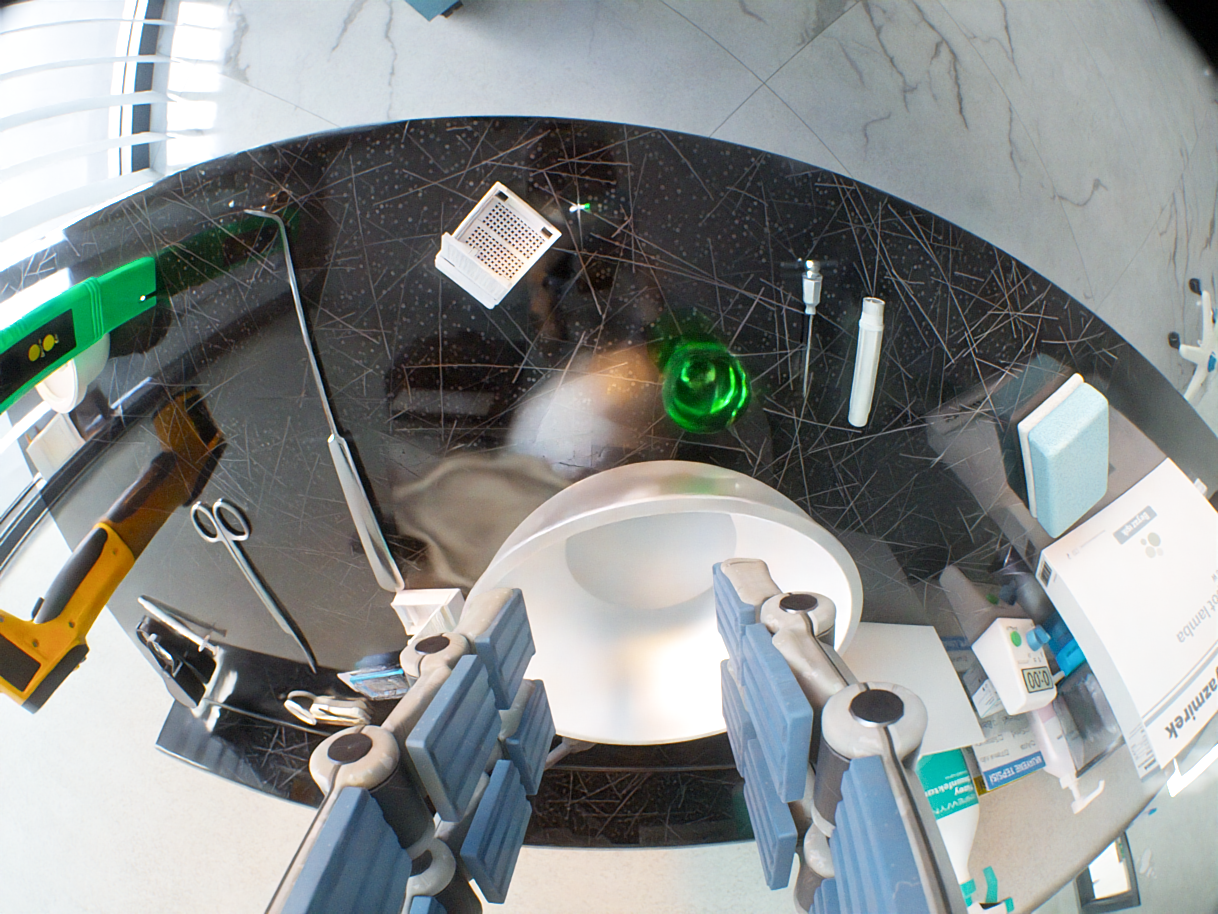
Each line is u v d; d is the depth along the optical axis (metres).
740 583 0.100
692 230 0.153
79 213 0.677
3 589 0.414
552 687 0.245
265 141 0.705
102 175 0.623
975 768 0.368
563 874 0.363
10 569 0.453
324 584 0.271
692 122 0.746
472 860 0.070
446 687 0.079
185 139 0.644
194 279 0.152
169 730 0.365
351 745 0.062
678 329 0.177
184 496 0.228
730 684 0.110
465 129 0.129
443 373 0.188
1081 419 0.157
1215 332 0.565
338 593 0.275
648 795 0.416
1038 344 0.163
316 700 0.373
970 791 0.314
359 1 0.524
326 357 0.181
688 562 0.241
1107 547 0.212
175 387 0.184
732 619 0.093
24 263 0.114
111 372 0.173
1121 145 0.442
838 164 0.767
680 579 0.249
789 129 0.733
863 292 0.162
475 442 0.209
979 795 0.339
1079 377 0.164
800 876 0.060
